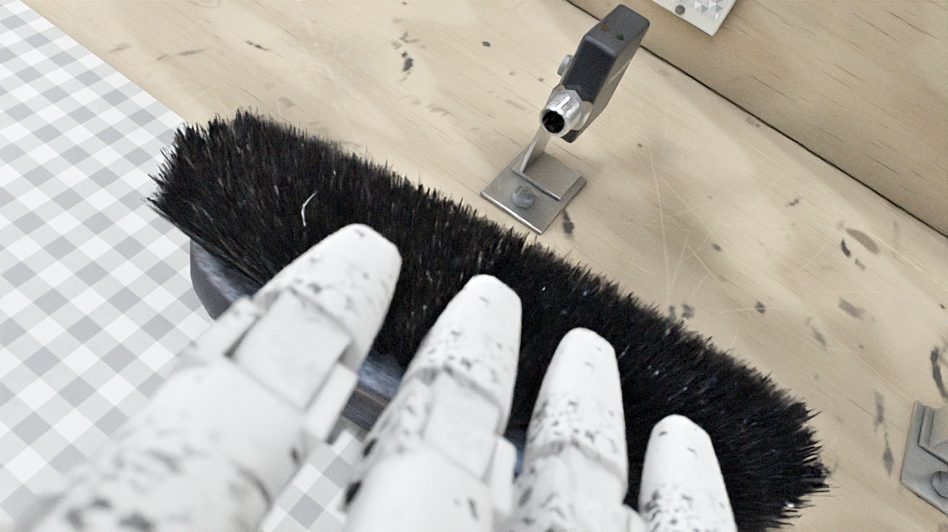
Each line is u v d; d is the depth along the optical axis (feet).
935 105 1.012
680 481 0.319
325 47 0.996
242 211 0.582
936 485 0.801
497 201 0.894
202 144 0.625
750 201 1.043
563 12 1.220
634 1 1.171
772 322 0.906
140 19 0.932
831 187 1.121
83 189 0.746
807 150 1.166
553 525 0.237
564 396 0.320
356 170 0.624
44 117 0.789
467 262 0.571
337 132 0.902
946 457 0.830
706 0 1.080
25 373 0.617
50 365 0.628
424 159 0.915
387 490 0.201
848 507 0.767
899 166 1.095
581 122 0.785
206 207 0.565
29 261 0.681
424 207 0.608
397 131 0.933
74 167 0.760
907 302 1.002
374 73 0.990
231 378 0.186
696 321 0.872
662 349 0.558
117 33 0.905
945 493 0.794
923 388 0.907
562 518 0.240
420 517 0.191
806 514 0.748
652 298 0.875
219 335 0.200
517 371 0.519
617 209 0.955
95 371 0.635
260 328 0.216
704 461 0.341
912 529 0.772
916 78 1.005
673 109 1.132
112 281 0.692
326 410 0.204
